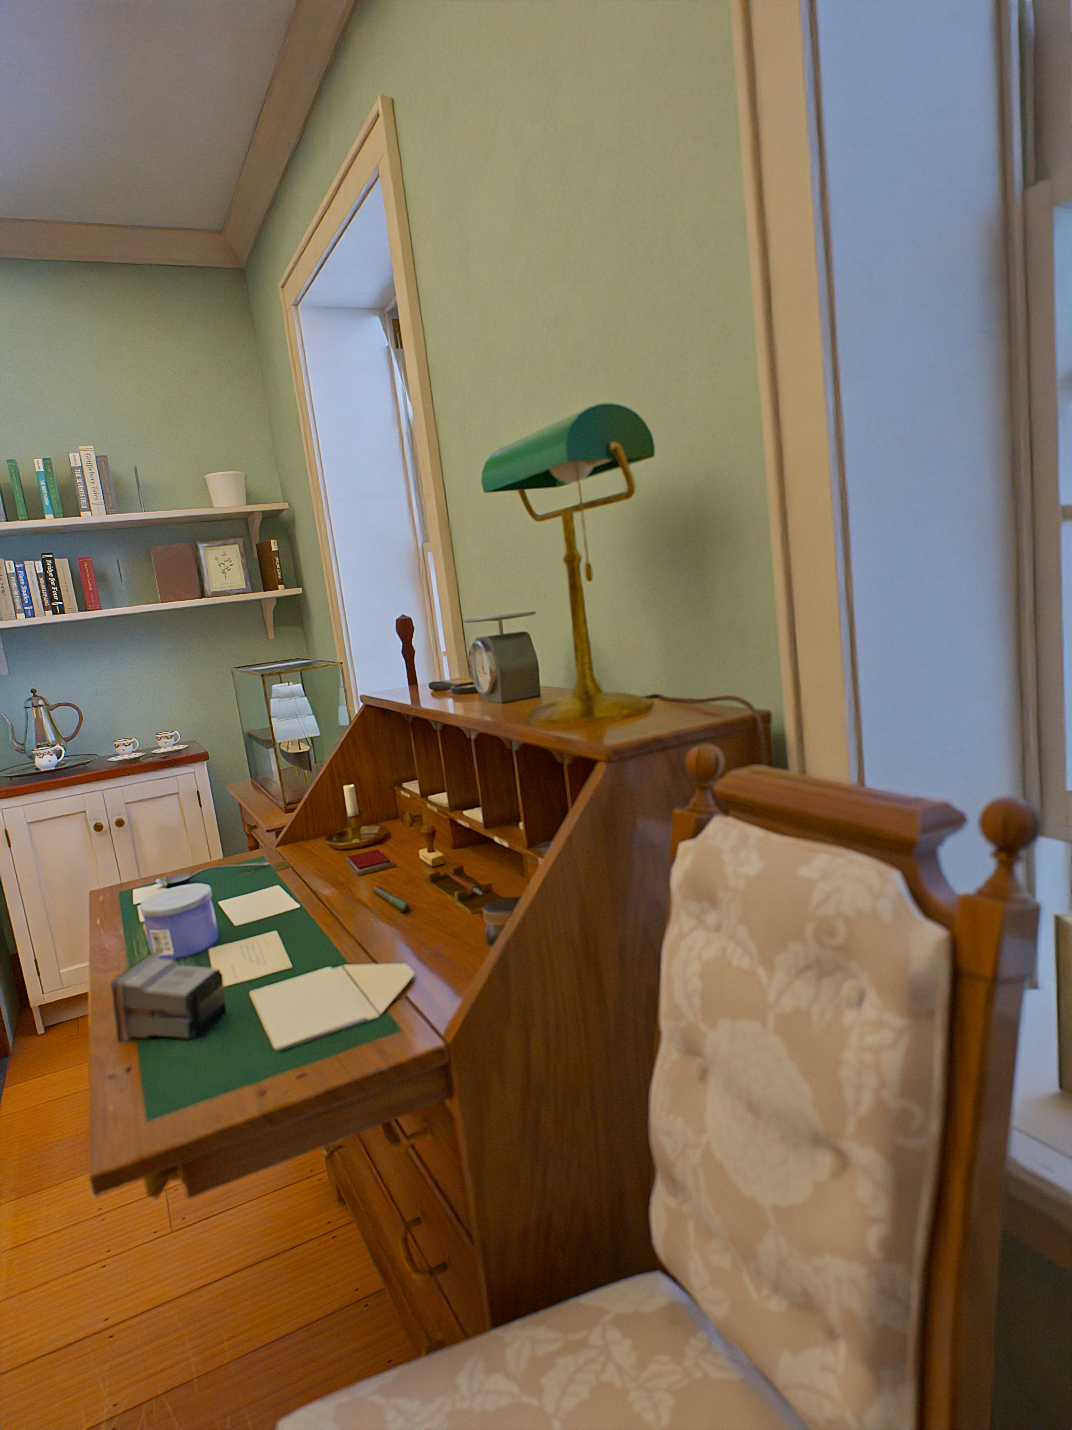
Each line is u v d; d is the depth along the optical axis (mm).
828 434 923
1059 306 991
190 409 3145
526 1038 956
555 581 1540
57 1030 2812
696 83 1022
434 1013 983
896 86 913
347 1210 1810
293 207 2517
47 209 2768
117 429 3047
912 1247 639
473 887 1316
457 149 1572
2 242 2828
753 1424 760
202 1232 1797
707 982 813
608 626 1411
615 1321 880
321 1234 1749
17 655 2974
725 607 1146
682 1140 843
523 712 1292
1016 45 968
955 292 978
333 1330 1514
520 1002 949
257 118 2406
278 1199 1870
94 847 2804
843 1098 666
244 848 3370
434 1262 1163
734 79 970
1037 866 1119
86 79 2147
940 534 1003
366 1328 1509
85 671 3071
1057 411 1007
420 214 1761
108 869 2829
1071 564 1043
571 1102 990
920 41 922
